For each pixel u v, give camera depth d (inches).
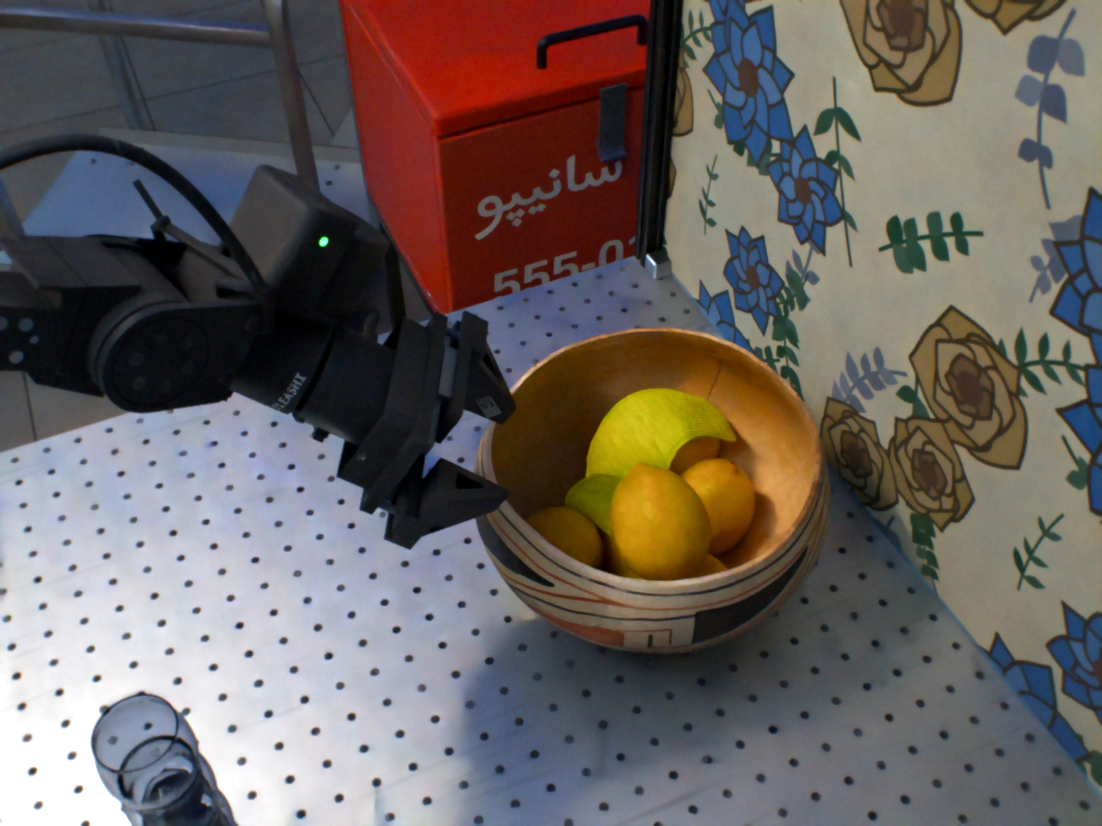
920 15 25.62
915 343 29.72
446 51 57.28
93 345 20.19
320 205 22.01
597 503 30.15
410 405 23.83
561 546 28.60
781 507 32.23
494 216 58.98
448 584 33.15
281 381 23.53
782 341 36.16
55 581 33.33
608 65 56.28
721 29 33.56
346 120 94.04
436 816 28.52
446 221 57.93
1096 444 24.84
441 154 54.96
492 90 54.85
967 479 29.53
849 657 31.46
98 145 18.46
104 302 20.04
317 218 21.66
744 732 29.97
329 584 33.18
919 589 32.91
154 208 22.27
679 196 39.57
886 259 29.71
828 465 35.99
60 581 33.33
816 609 32.49
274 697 30.76
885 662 31.33
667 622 27.14
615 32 58.39
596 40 57.88
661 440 31.62
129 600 32.87
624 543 27.28
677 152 38.65
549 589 27.72
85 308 19.85
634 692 30.78
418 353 24.99
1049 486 26.69
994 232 25.66
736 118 34.39
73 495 35.47
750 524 32.65
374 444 23.90
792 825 28.29
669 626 27.22
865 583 33.07
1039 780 29.02
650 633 27.39
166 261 23.18
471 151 55.56
